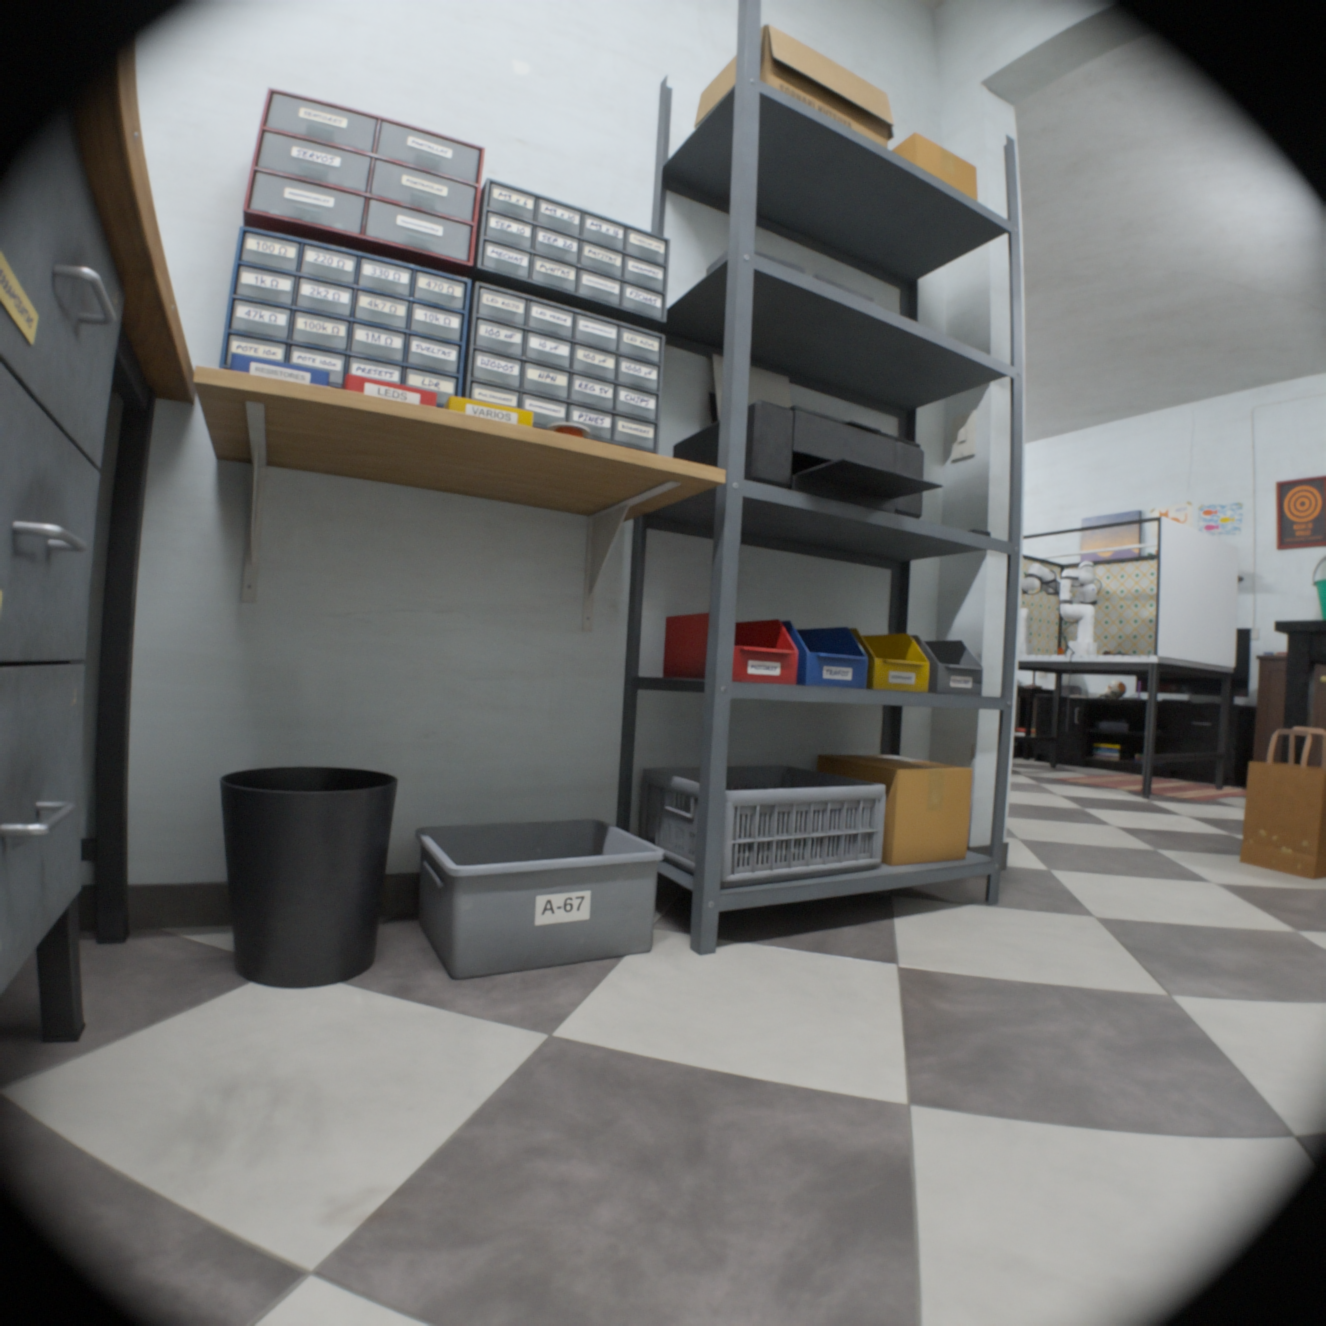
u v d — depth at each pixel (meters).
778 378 1.626
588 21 1.391
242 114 1.099
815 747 1.729
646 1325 0.453
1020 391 1.529
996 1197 0.593
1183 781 4.207
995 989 1.073
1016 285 1.523
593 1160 0.641
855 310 1.345
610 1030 0.903
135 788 1.082
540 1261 0.509
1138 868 1.895
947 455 1.900
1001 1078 0.807
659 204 1.447
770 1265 0.516
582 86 1.392
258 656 1.165
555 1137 0.673
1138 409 4.791
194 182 1.075
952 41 1.852
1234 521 4.309
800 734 1.706
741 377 1.178
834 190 1.481
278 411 0.893
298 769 1.138
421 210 1.116
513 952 1.061
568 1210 0.570
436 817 1.312
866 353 1.525
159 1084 0.678
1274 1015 0.939
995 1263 0.510
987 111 1.785
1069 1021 0.958
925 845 1.478
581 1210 0.571
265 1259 0.473
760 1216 0.573
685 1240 0.542
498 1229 0.540
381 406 0.894
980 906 1.517
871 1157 0.658
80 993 0.754
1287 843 1.838
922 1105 0.752
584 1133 0.683
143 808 1.088
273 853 0.922
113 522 1.000
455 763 1.325
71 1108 0.607
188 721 1.118
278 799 0.915
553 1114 0.711
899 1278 0.499
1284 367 3.814
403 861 1.286
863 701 1.327
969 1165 0.642
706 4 1.527
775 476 1.229
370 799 0.986
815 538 1.611
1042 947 1.264
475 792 1.345
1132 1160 0.633
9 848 0.502
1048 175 2.610
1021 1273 0.495
